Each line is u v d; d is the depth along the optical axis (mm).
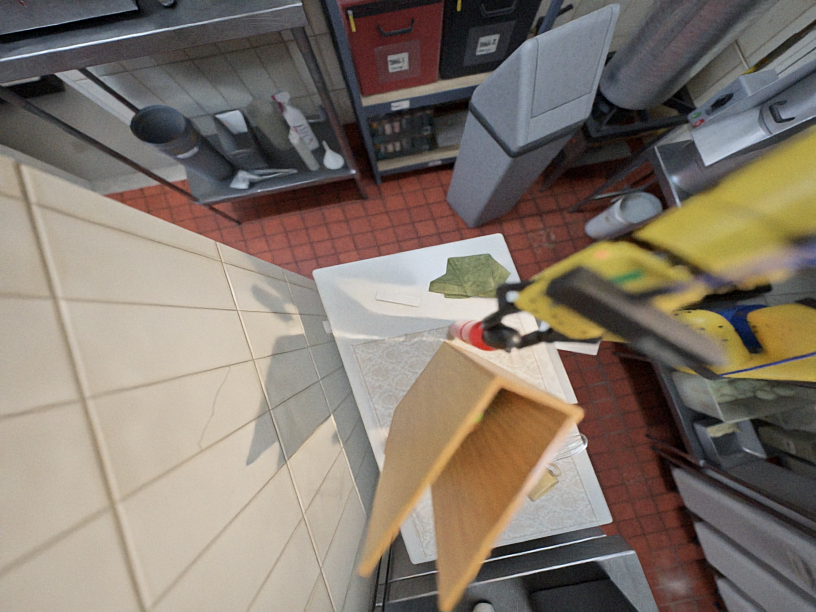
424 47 766
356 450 660
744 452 1036
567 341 222
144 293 268
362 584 472
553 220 1374
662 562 1275
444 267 500
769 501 947
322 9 796
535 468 167
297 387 492
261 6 521
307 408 500
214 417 296
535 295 185
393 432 352
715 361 113
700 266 125
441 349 449
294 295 625
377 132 1082
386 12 662
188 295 321
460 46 787
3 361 164
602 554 466
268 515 321
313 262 1363
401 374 487
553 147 820
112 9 499
